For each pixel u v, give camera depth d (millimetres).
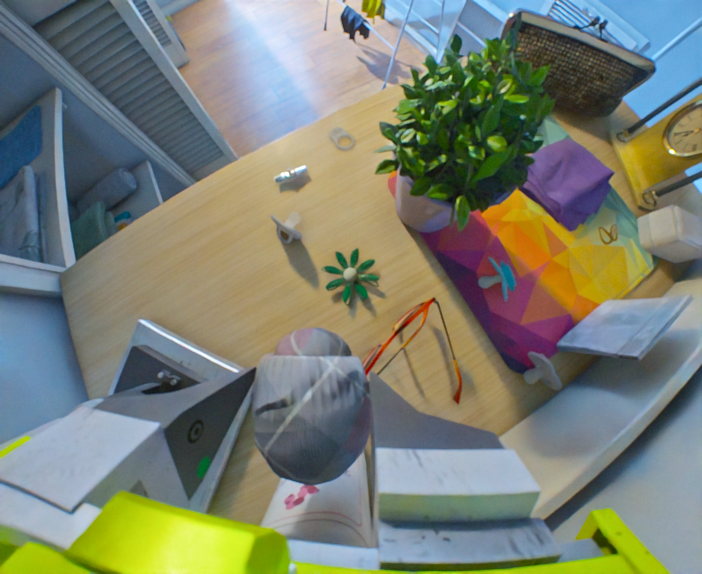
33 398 208
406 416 70
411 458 51
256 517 229
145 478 52
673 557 95
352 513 123
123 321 278
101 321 279
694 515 103
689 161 220
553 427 206
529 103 146
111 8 470
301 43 1566
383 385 97
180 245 296
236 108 1453
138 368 234
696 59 519
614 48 228
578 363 250
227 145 1129
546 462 177
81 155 647
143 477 51
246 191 308
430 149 154
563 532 142
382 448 56
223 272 286
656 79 622
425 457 51
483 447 55
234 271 286
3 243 337
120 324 278
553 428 205
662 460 138
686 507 107
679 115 219
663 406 156
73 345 289
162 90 752
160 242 298
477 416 244
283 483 158
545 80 287
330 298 276
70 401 249
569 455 170
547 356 251
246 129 1412
